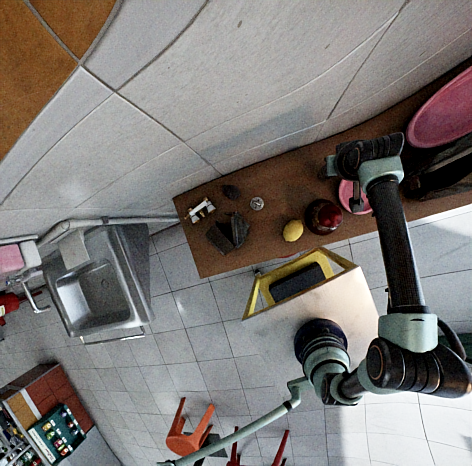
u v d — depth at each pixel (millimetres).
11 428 2247
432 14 264
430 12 260
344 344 610
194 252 792
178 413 1928
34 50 136
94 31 138
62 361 2776
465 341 1026
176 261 1704
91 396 2761
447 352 181
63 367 2816
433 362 180
